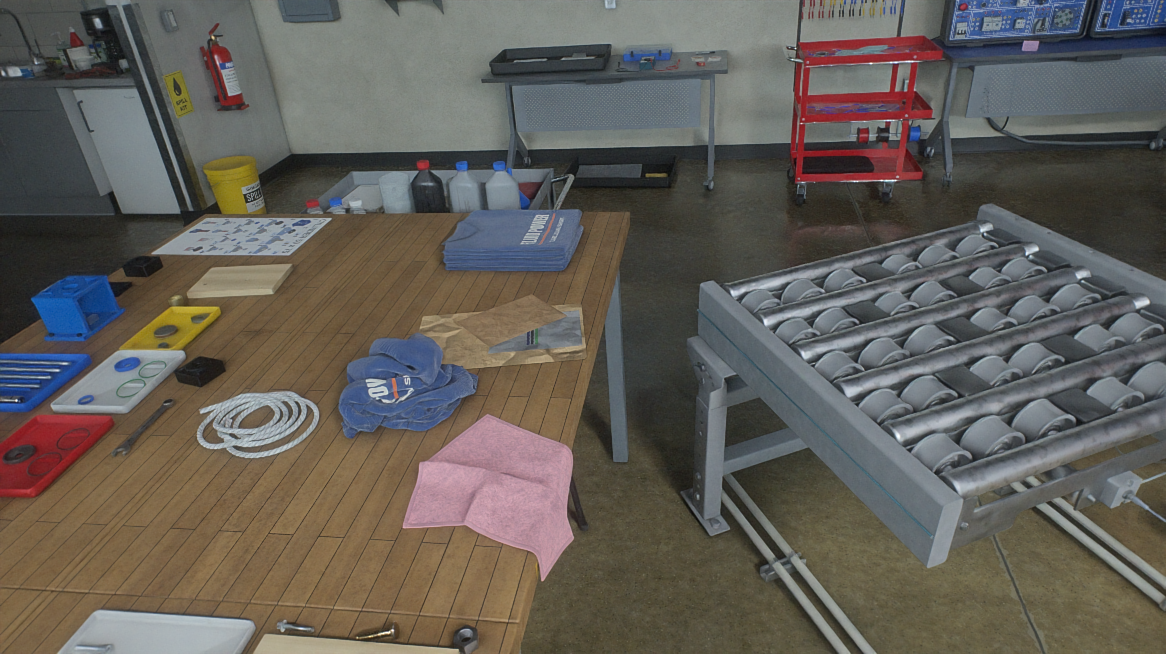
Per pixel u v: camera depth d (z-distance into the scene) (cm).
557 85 494.9
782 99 527.9
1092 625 202.9
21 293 431.5
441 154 584.8
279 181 578.5
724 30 511.9
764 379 190.3
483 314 181.0
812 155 496.0
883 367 174.5
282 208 525.9
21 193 530.5
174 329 182.8
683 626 209.8
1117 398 163.8
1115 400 163.7
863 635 204.0
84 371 171.4
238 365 169.0
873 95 472.9
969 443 158.5
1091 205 435.0
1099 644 198.1
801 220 446.6
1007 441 157.3
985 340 181.2
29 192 529.1
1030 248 219.2
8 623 111.4
